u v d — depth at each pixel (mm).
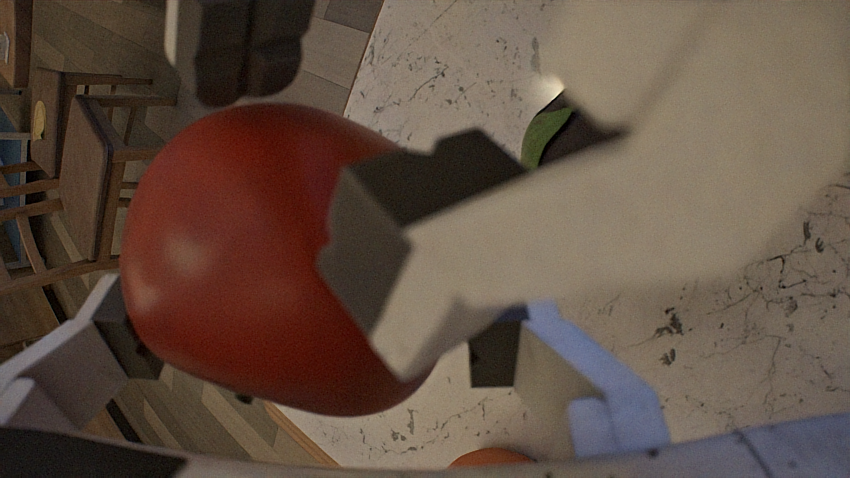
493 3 225
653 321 204
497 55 228
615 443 56
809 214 160
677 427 201
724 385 187
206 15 52
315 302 62
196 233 61
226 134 69
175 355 66
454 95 244
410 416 287
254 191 63
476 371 85
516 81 225
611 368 67
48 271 1197
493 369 85
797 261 165
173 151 70
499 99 231
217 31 55
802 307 165
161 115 1715
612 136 141
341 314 64
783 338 170
